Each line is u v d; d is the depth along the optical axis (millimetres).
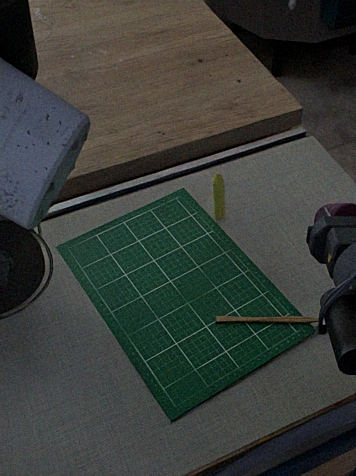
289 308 695
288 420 609
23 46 241
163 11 1157
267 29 2271
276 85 994
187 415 613
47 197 234
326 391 630
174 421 609
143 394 628
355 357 429
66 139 215
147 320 685
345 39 2680
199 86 993
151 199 819
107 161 870
